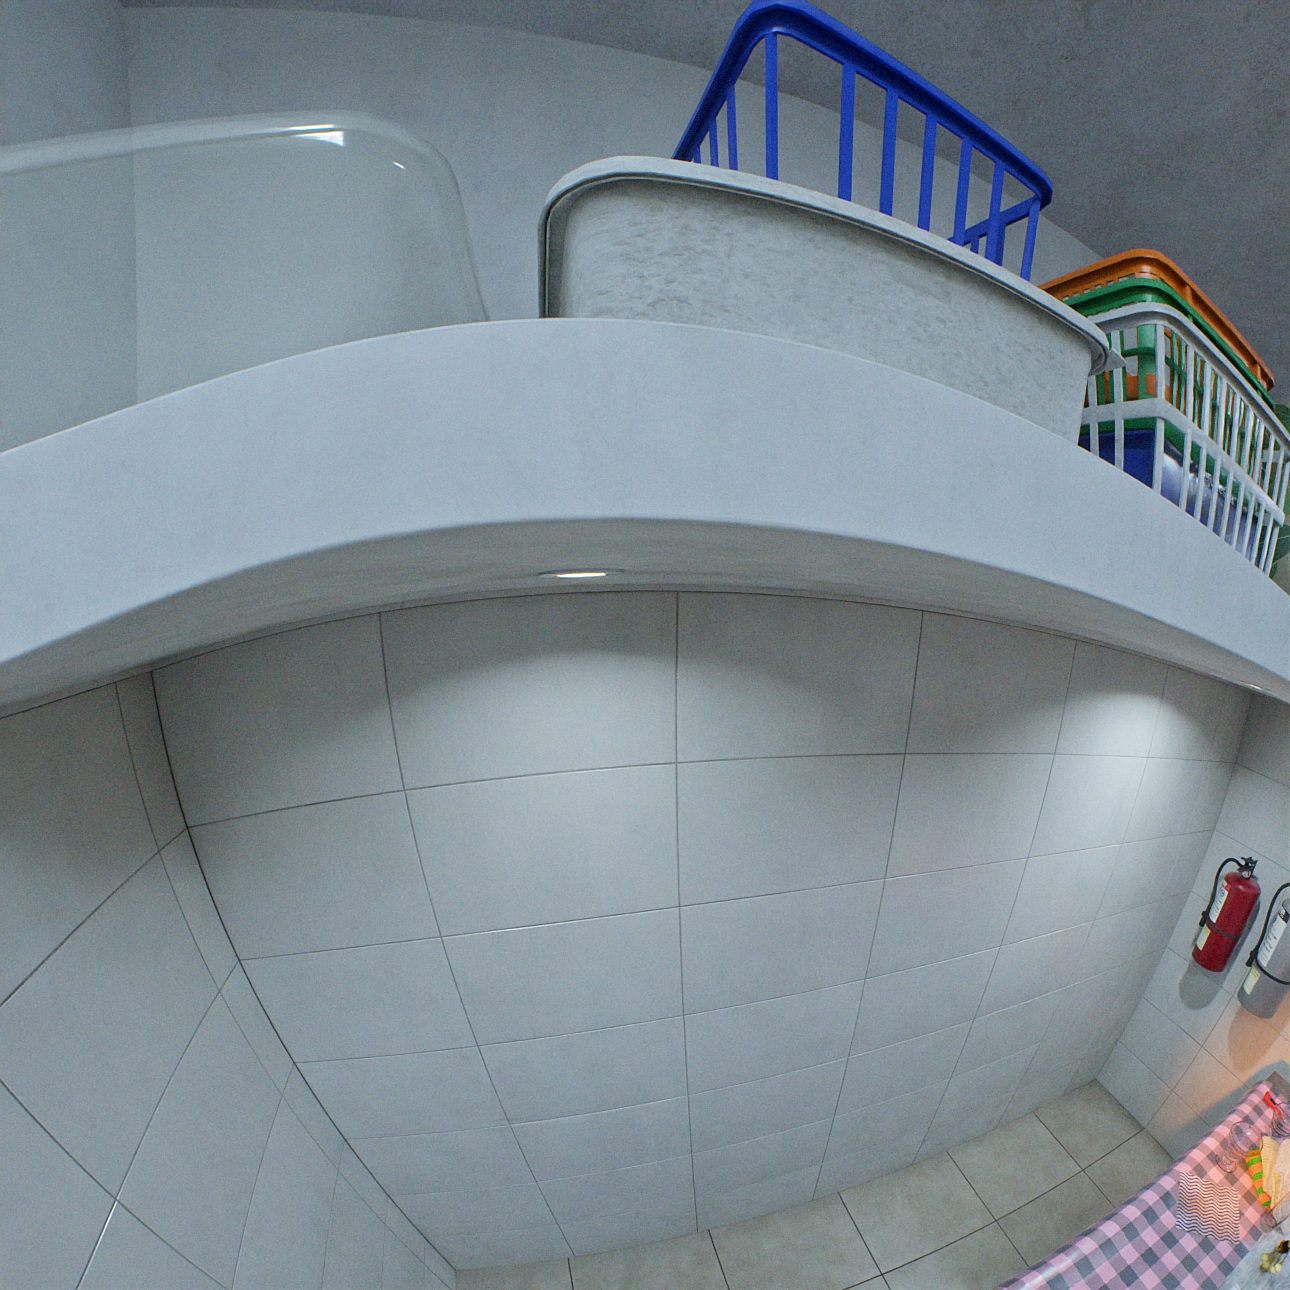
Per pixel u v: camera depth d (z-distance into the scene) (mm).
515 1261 1457
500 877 863
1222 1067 1628
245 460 113
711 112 119
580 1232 1462
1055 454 225
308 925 765
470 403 143
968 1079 1744
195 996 577
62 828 306
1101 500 248
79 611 99
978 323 200
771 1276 1536
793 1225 1720
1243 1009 1550
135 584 111
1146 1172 1786
